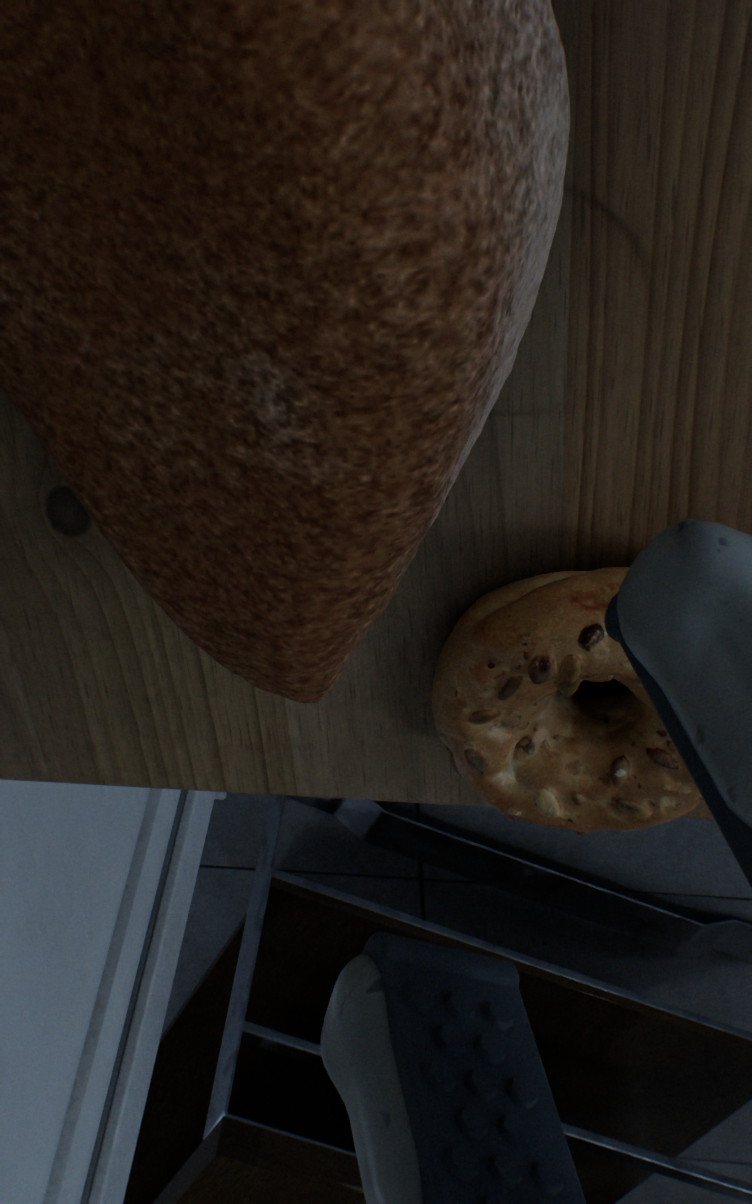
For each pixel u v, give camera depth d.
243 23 0.230
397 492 0.307
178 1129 2.031
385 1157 0.139
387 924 1.675
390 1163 0.138
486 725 0.433
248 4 0.228
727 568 0.124
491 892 1.892
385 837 1.793
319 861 1.887
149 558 0.349
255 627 0.353
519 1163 0.140
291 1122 1.986
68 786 1.235
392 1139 0.139
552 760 0.441
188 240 0.267
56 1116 1.240
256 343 0.279
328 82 0.237
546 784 0.444
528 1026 0.154
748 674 0.118
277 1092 1.939
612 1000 1.727
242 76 0.237
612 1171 1.982
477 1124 0.140
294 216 0.254
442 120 0.248
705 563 0.125
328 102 0.239
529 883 1.822
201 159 0.251
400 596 0.437
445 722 0.436
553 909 1.901
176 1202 1.528
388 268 0.262
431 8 0.240
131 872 1.418
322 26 0.231
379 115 0.242
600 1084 1.844
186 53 0.237
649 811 0.443
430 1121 0.138
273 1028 1.839
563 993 1.725
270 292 0.268
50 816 1.195
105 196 0.267
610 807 0.447
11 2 0.244
